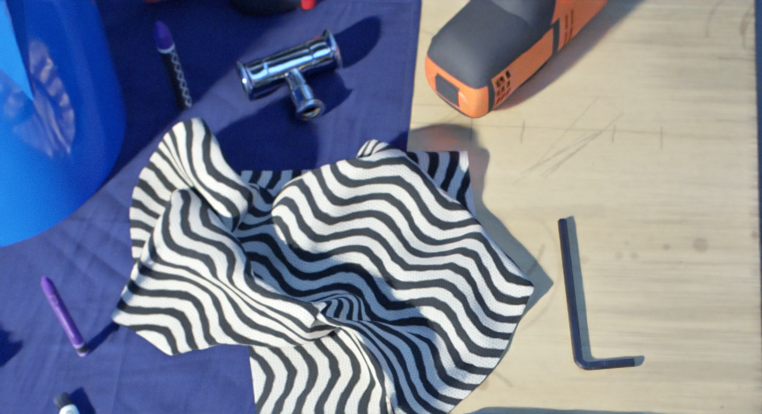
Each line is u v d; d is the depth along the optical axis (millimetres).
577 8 1165
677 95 1190
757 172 1155
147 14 1245
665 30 1218
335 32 1229
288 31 1232
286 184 1140
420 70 1210
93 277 1136
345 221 1126
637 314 1105
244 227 1145
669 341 1094
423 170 1127
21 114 1042
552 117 1185
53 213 1145
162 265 1098
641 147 1169
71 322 1066
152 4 1250
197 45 1229
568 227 1140
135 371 1099
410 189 1120
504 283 1108
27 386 1098
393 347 1080
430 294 1102
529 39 1137
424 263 1115
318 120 1191
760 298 1107
